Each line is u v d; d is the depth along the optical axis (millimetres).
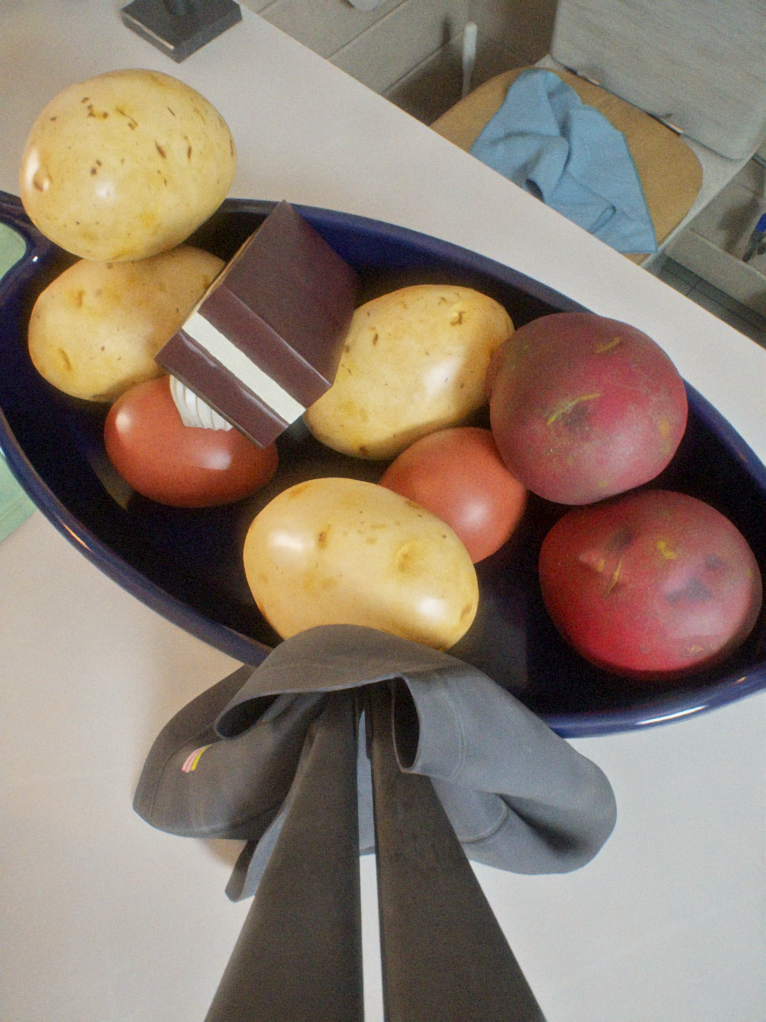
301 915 171
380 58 1372
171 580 314
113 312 325
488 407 376
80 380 336
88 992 301
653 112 1133
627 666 274
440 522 263
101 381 338
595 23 1097
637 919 303
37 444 334
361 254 361
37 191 276
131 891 314
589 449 261
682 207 1024
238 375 271
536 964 298
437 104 1594
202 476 319
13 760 336
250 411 278
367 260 362
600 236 1000
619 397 259
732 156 1093
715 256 1465
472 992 158
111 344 329
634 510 275
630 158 1047
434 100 1577
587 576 275
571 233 438
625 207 1016
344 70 1323
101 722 341
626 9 1048
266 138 477
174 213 302
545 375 274
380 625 250
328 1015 153
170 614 280
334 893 176
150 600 282
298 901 174
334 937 167
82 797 329
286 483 370
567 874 310
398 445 335
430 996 157
